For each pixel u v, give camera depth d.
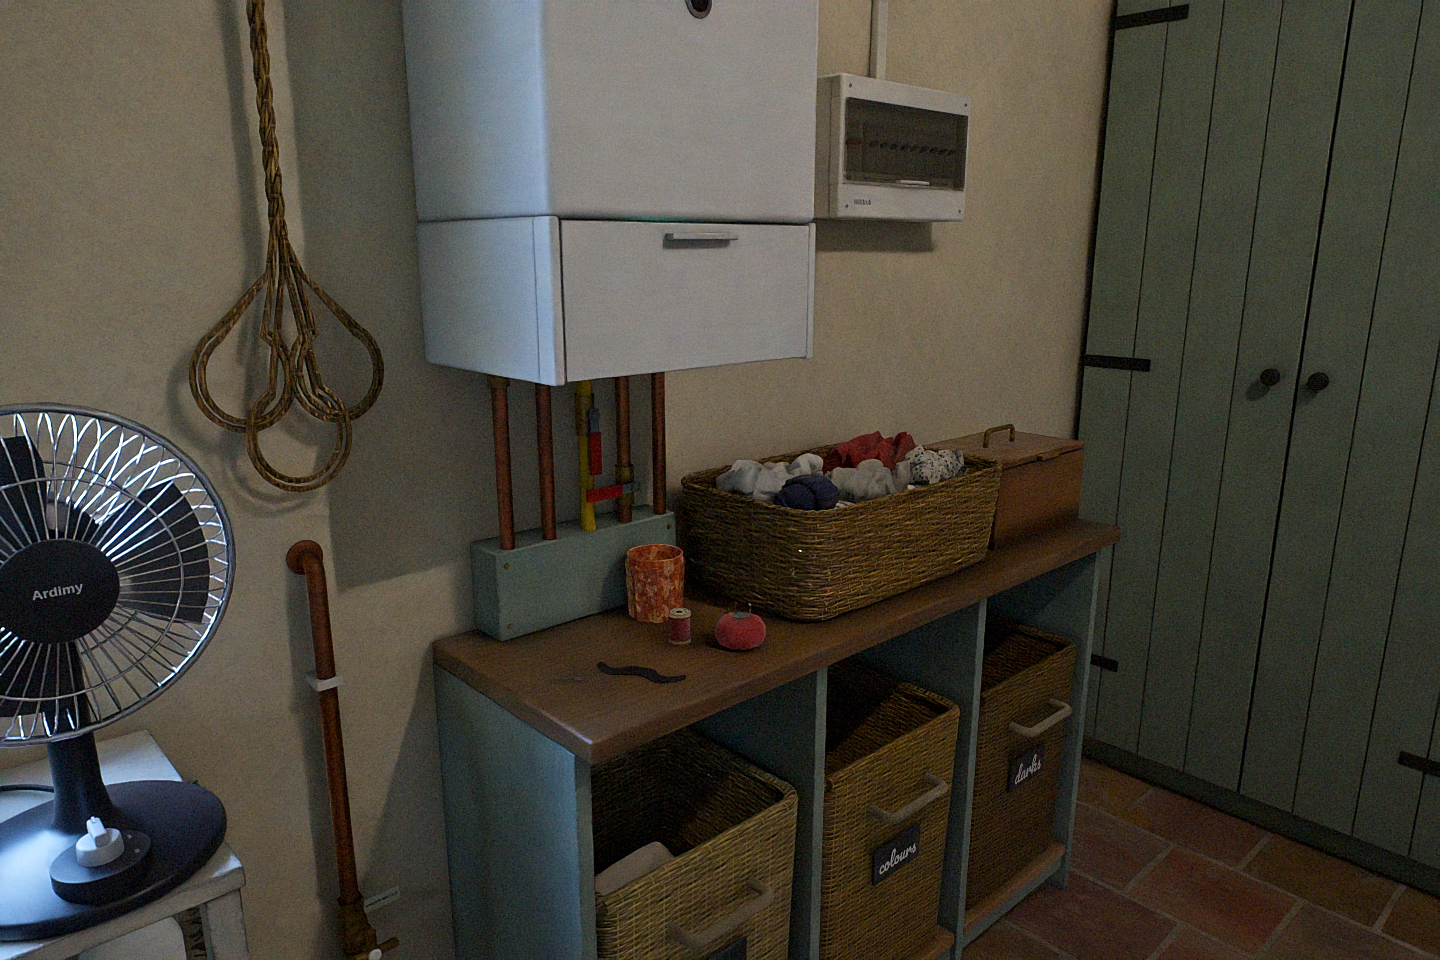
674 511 1.550
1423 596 1.897
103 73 0.941
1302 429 2.007
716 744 1.498
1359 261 1.885
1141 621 2.334
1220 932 1.901
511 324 1.044
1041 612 1.955
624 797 1.531
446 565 1.290
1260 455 2.075
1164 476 2.236
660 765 1.573
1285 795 2.152
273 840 1.195
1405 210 1.817
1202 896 2.007
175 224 1.005
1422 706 1.928
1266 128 1.969
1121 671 2.394
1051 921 1.932
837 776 1.408
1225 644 2.195
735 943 1.313
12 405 0.702
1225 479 2.137
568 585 1.341
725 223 1.158
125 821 0.820
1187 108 2.070
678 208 1.067
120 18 0.942
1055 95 2.082
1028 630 1.956
